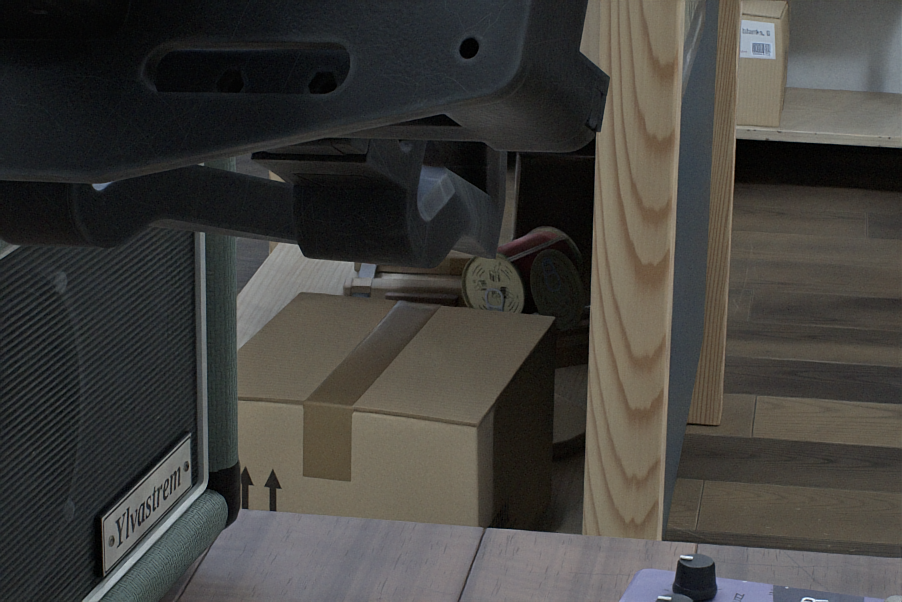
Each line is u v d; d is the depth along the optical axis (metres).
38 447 0.780
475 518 2.125
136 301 0.850
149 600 0.862
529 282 2.766
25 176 0.337
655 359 1.941
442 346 2.279
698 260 2.967
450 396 2.155
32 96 0.340
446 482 2.122
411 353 2.259
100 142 0.332
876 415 3.313
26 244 0.397
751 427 3.263
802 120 4.377
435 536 0.980
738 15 3.099
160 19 0.333
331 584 0.935
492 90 0.306
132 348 0.851
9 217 0.391
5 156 0.339
